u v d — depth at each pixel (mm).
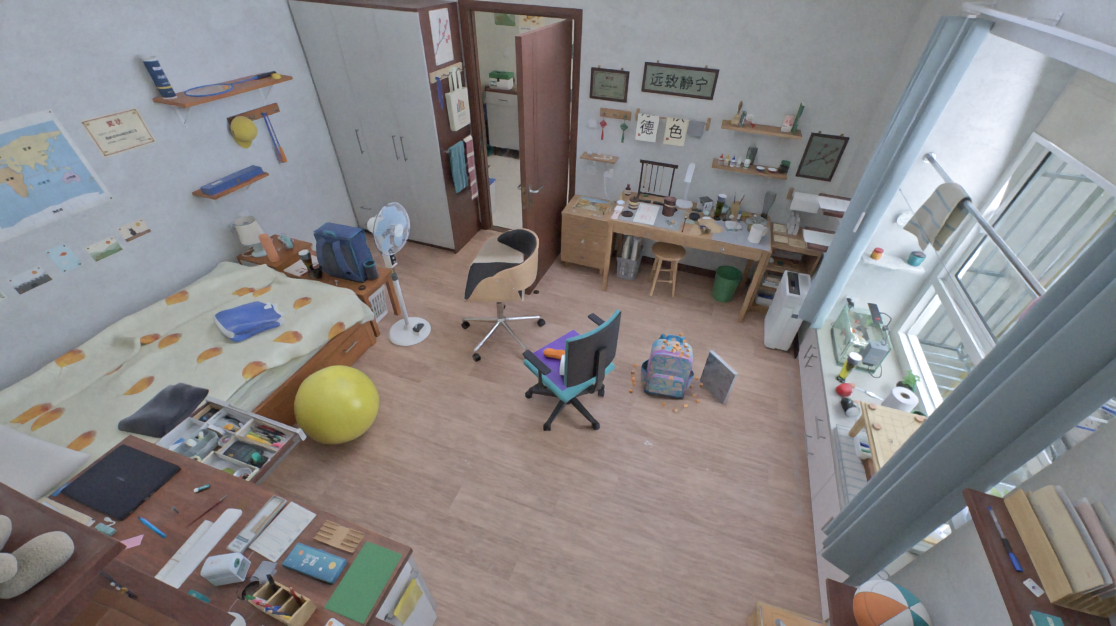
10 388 2317
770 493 2631
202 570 1462
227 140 3231
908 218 2611
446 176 3988
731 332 3721
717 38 3133
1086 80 1923
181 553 1566
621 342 3587
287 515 1707
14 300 2402
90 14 2425
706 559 2336
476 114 4089
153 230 2925
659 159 3796
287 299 3022
